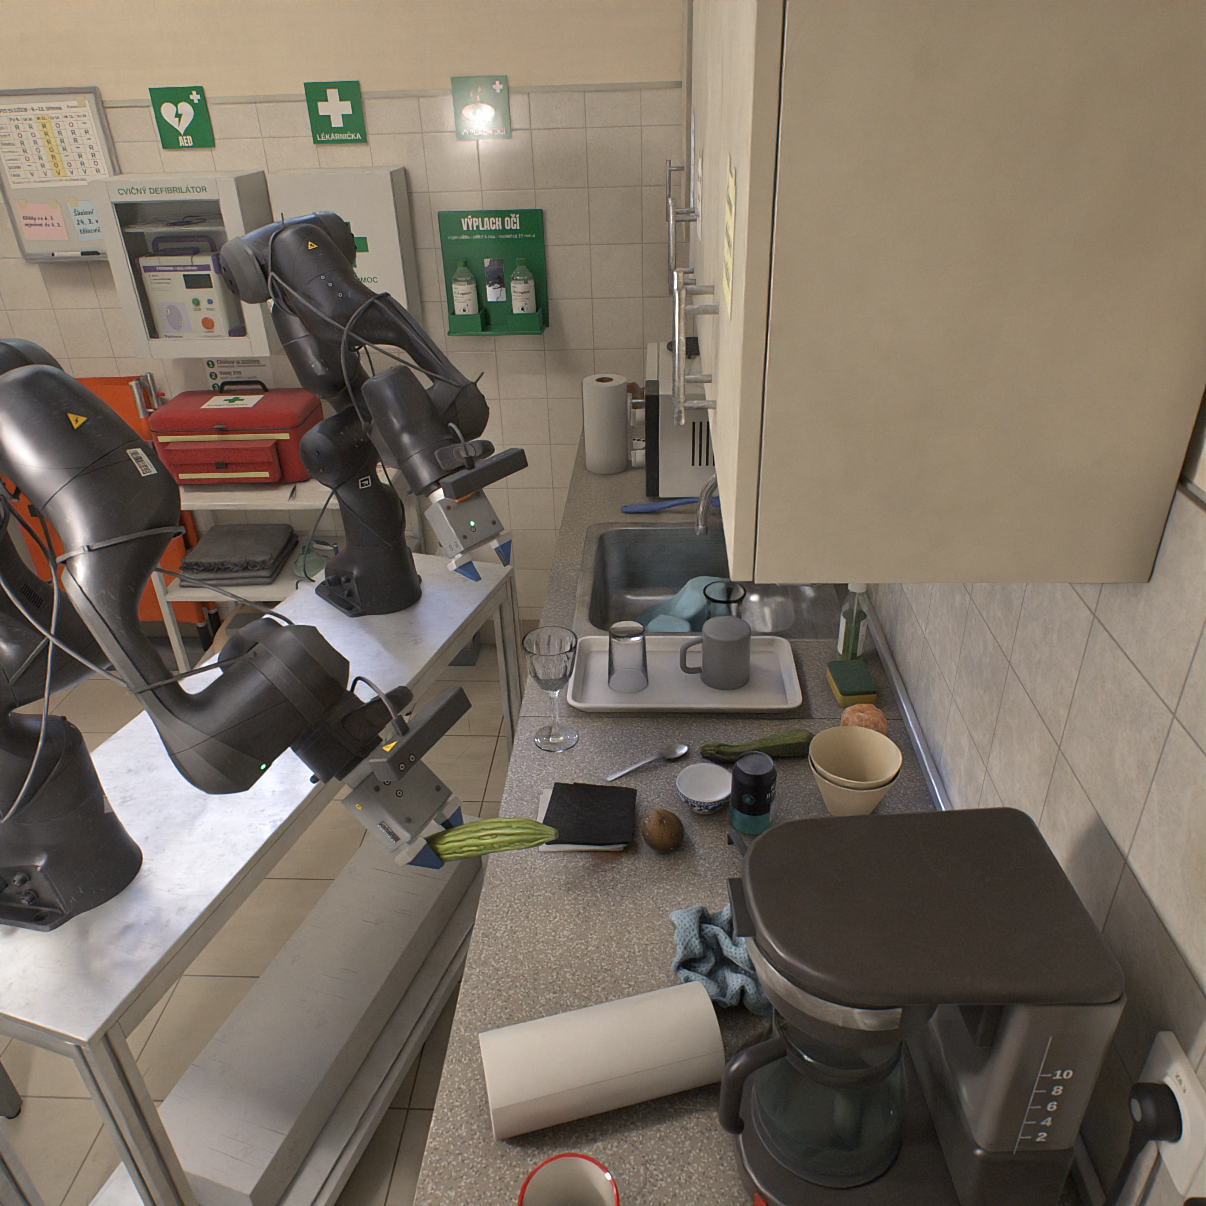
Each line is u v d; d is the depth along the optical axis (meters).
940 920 0.703
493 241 2.694
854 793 1.201
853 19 0.568
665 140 2.554
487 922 1.128
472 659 3.243
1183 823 0.695
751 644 1.630
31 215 2.723
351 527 1.754
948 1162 0.812
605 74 2.484
